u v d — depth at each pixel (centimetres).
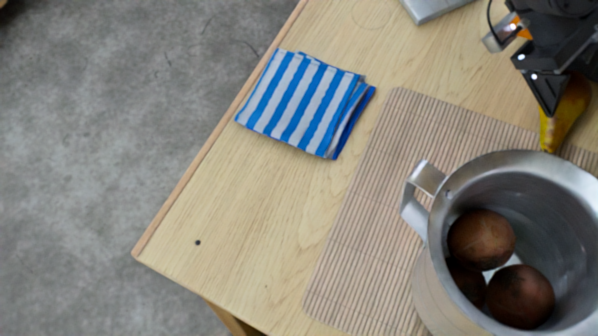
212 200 81.5
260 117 85.5
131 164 182.9
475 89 87.8
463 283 69.1
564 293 66.0
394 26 92.7
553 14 65.9
